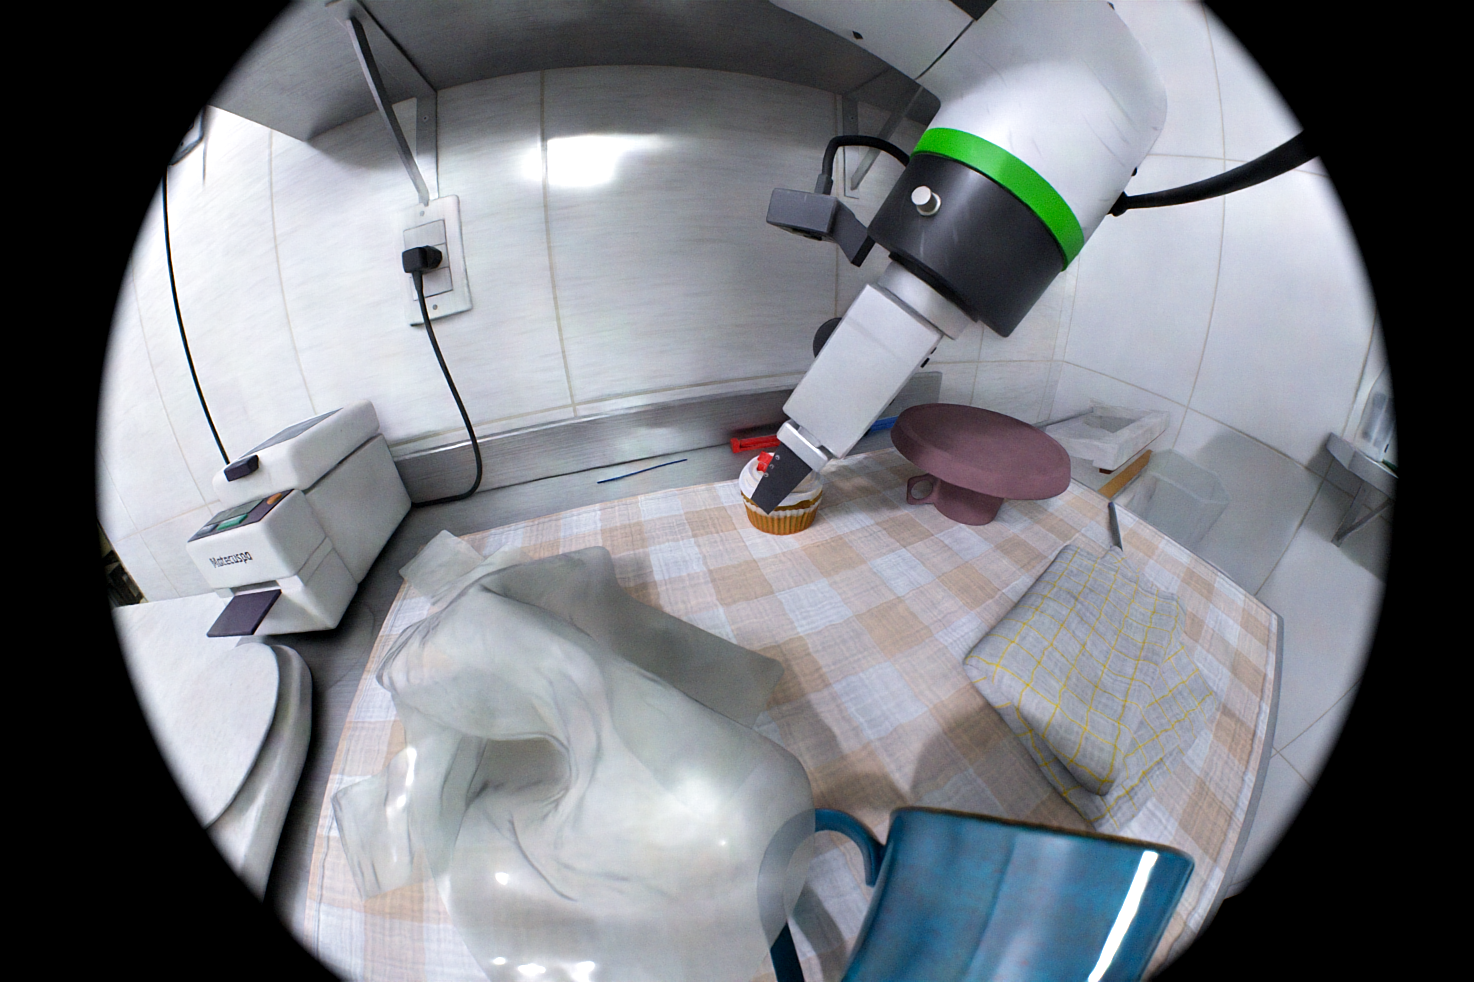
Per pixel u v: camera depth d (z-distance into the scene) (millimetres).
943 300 154
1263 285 197
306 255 171
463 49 126
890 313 146
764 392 414
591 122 241
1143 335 471
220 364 146
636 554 257
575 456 366
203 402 129
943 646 175
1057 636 142
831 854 91
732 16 163
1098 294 544
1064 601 161
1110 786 68
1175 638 116
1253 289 219
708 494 328
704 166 300
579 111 231
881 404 164
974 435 258
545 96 211
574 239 293
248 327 158
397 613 184
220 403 159
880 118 321
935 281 149
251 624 91
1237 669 89
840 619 201
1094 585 170
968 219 116
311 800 59
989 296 130
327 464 178
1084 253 541
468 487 331
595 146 255
